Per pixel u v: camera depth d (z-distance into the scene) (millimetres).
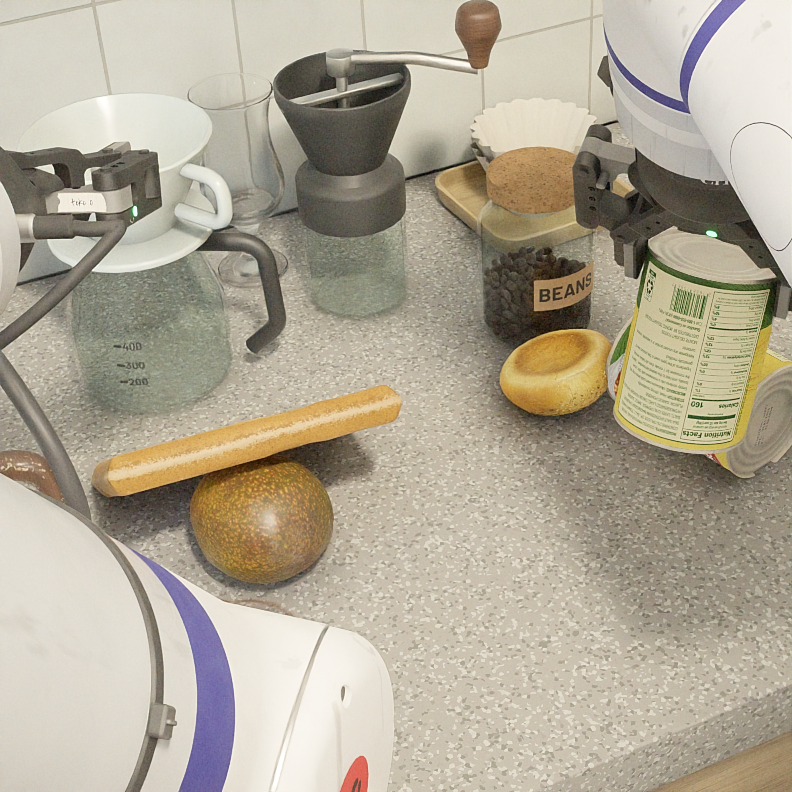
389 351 1053
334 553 892
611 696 793
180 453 800
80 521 344
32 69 1065
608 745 767
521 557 880
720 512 902
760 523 893
